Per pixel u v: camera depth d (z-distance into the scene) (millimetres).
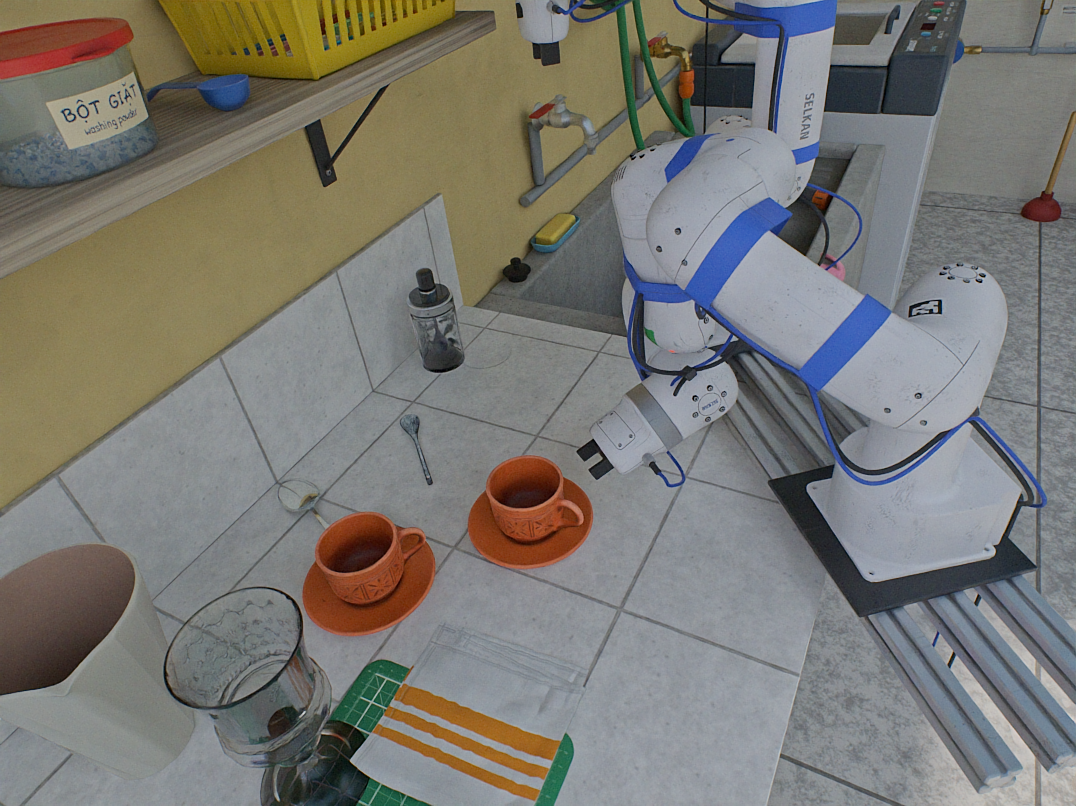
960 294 539
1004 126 2873
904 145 1729
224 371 819
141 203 491
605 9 1340
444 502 871
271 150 825
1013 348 2240
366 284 1000
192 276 769
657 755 613
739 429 882
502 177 1273
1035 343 2247
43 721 535
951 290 544
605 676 674
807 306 505
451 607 752
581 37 1420
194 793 630
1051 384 2094
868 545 690
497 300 1270
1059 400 2039
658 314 705
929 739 1365
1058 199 2932
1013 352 2225
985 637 636
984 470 675
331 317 953
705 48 1728
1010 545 696
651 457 759
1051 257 2619
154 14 675
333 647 729
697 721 632
